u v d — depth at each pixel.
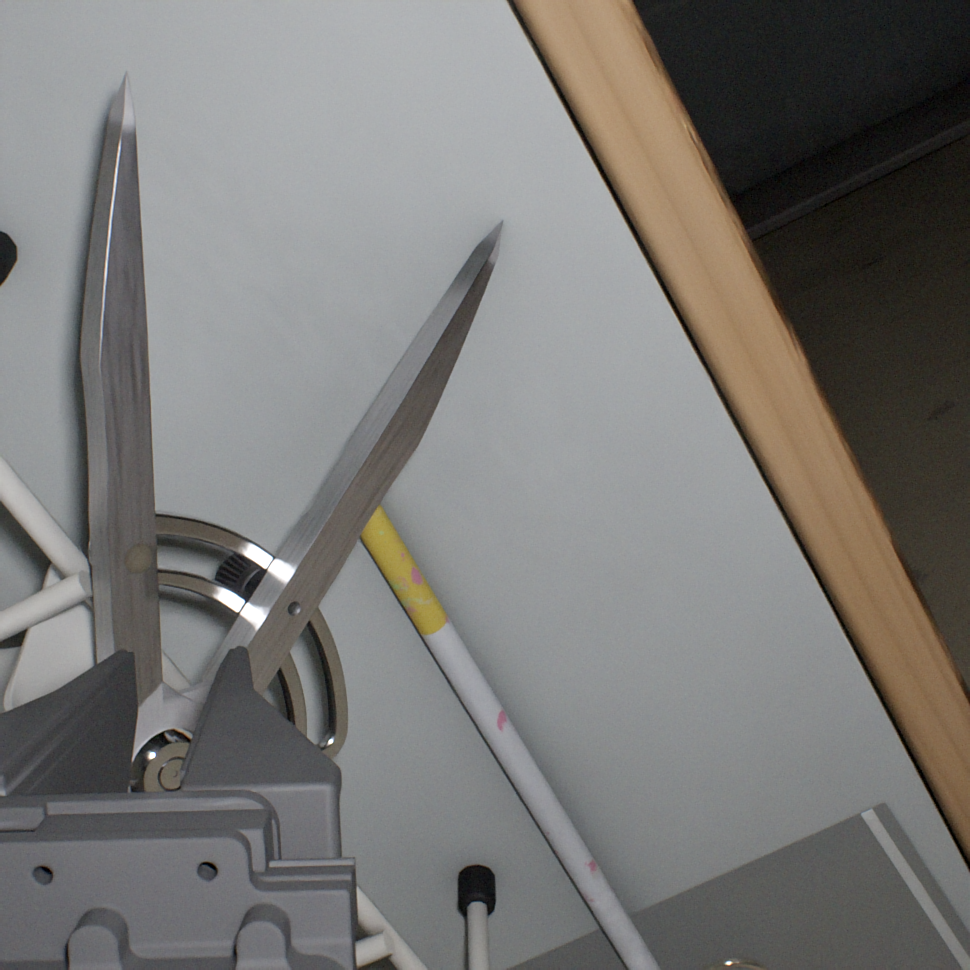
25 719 0.240
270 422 0.376
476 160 0.343
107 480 0.299
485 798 0.441
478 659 0.415
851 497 0.391
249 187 0.345
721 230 0.353
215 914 0.191
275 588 0.332
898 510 0.897
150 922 0.191
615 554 0.398
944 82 1.254
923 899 0.465
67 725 0.243
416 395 0.341
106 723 0.263
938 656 0.419
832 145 1.280
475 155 0.342
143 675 0.314
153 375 0.369
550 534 0.395
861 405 0.996
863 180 1.217
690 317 0.365
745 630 0.412
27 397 0.371
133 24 0.325
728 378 0.373
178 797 0.203
